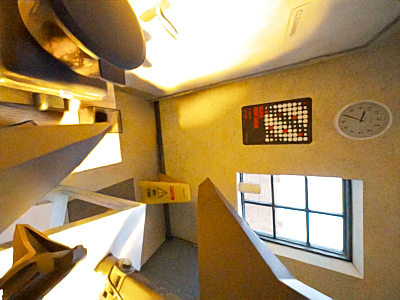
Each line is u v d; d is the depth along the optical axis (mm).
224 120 1466
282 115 1224
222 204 71
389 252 1001
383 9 623
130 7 187
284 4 561
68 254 132
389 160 963
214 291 56
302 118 1162
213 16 593
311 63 1095
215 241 65
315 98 1114
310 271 1233
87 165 395
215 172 1565
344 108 1010
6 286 114
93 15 144
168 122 1804
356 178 1046
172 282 1299
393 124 940
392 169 960
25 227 165
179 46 773
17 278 116
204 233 71
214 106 1503
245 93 1349
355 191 1119
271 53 913
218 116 1492
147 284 337
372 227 1030
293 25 676
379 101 960
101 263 418
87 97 264
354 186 1128
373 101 942
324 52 949
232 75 1215
